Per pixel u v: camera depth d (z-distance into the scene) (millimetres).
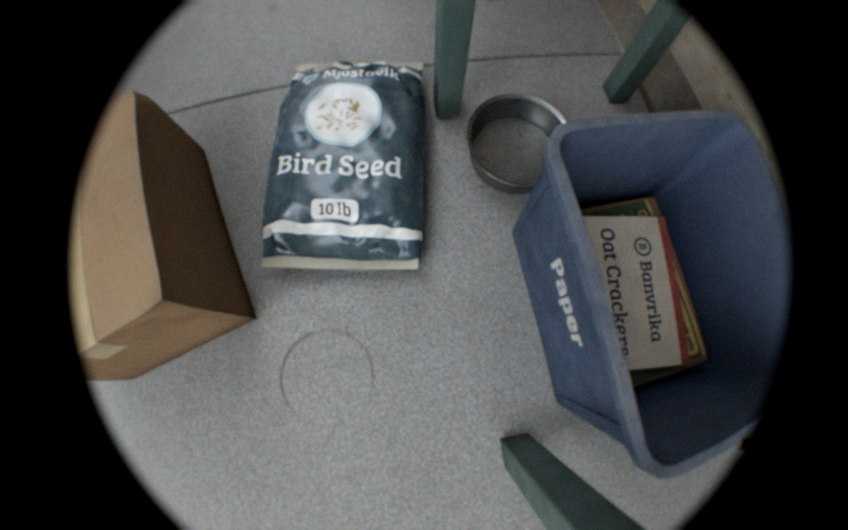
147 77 620
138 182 334
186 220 406
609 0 643
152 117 405
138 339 341
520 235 484
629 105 607
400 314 501
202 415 457
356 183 464
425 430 461
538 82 614
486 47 635
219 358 479
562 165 299
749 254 354
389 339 491
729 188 368
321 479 441
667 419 321
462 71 485
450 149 573
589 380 332
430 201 548
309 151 468
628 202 471
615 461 450
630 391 250
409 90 522
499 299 509
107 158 344
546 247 385
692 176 422
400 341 491
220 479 435
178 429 450
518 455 377
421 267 519
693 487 436
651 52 476
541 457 357
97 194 332
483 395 474
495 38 642
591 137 325
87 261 310
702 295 439
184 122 585
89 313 295
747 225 351
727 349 403
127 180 335
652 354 404
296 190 457
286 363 480
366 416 464
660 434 294
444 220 540
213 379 471
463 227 537
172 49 640
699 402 334
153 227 328
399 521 428
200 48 636
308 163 463
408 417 465
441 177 559
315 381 475
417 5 664
